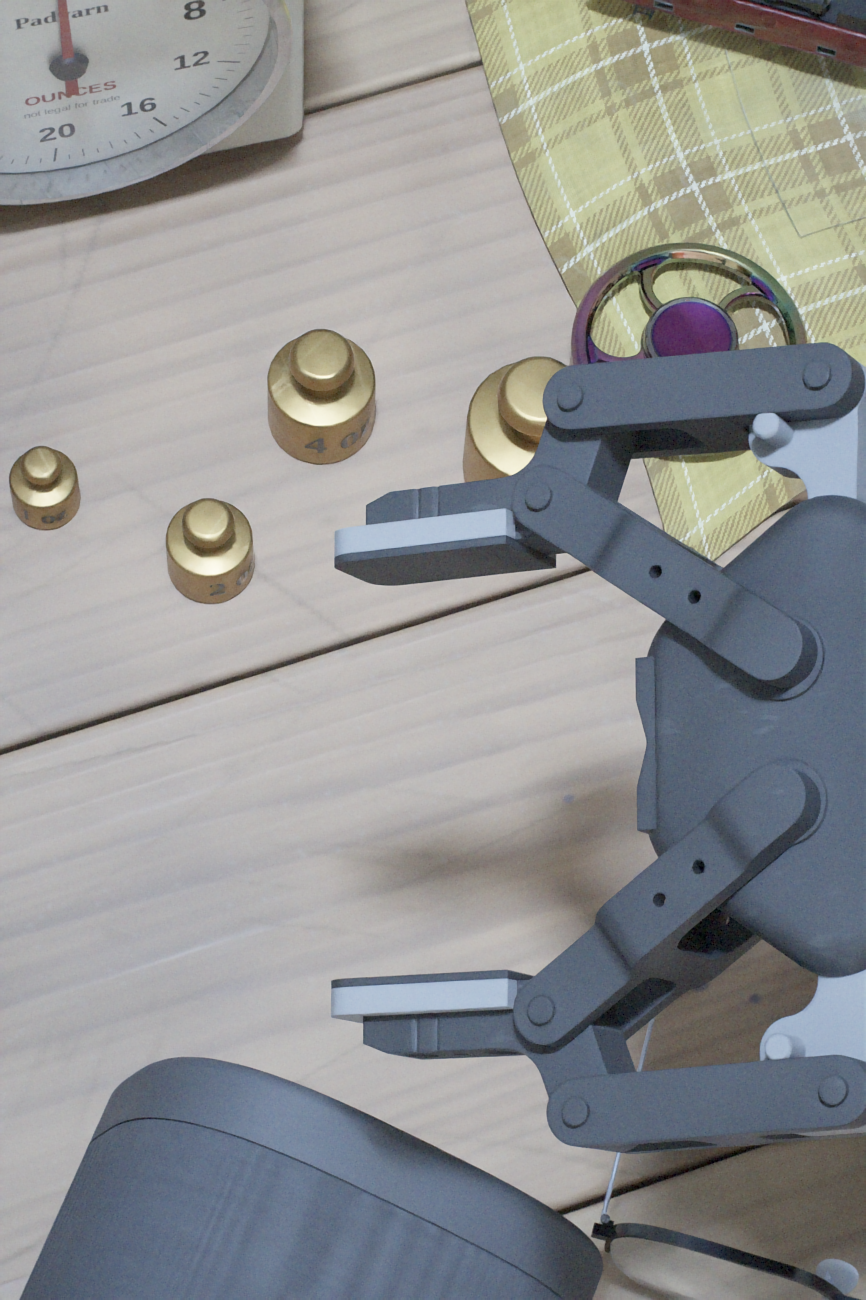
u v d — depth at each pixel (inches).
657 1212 30.98
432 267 34.74
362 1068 31.41
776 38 35.22
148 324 34.38
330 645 33.15
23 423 33.90
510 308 34.59
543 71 35.58
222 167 35.13
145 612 33.14
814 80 35.69
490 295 34.64
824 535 23.51
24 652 32.94
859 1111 22.60
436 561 25.17
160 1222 26.43
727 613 23.41
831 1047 23.08
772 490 33.75
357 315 34.50
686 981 24.18
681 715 23.74
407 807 32.43
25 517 33.27
